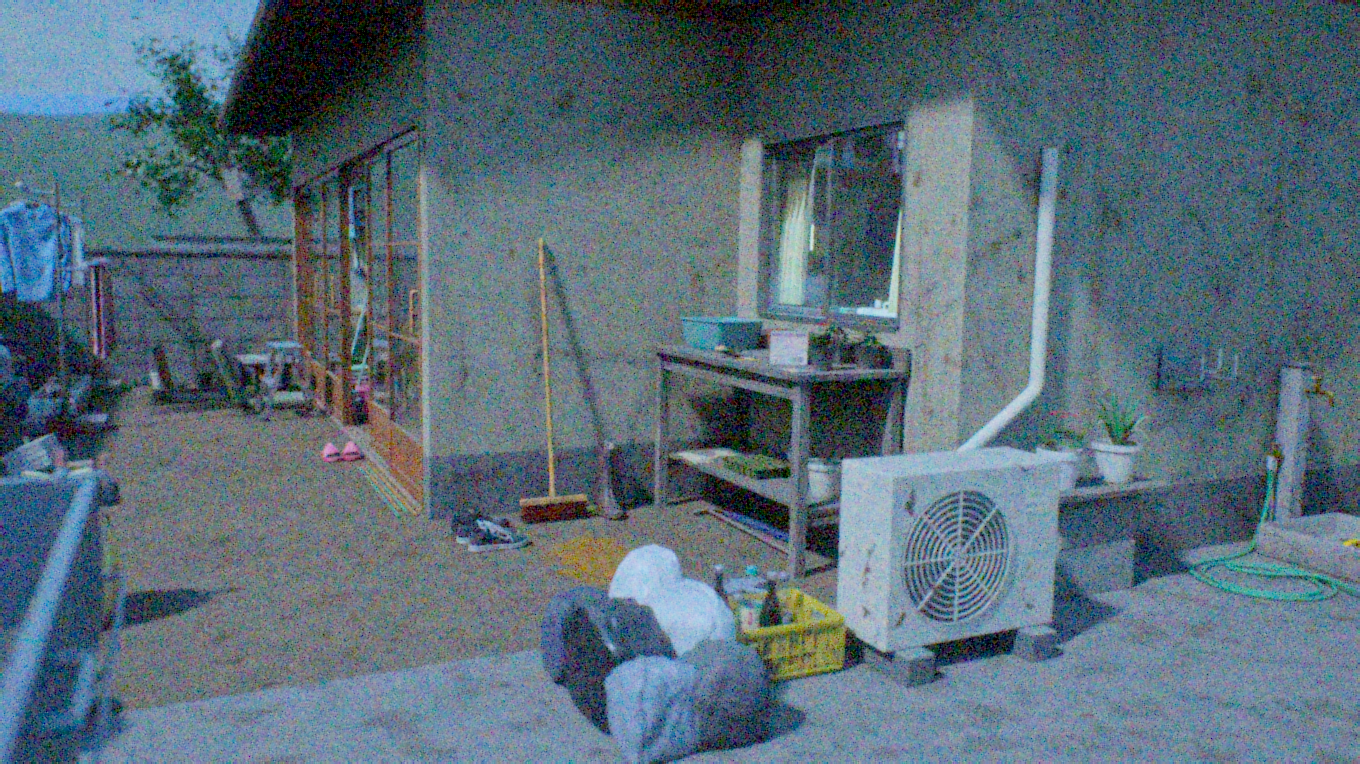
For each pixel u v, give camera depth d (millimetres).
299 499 5197
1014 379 4006
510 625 3474
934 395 4023
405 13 4950
